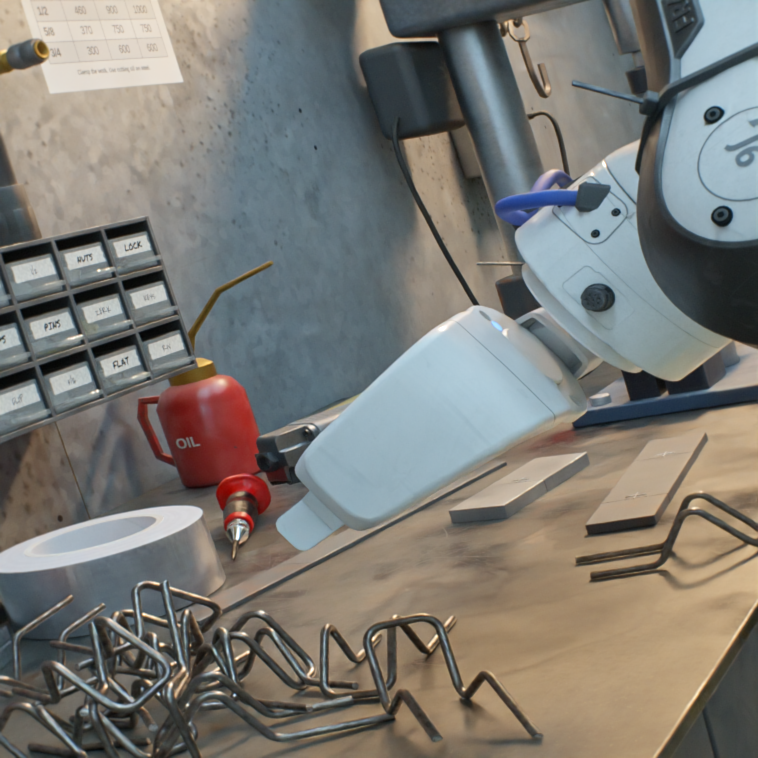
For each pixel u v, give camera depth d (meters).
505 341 0.562
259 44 1.661
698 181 0.415
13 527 1.178
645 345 0.546
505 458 1.110
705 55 0.445
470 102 1.795
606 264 0.538
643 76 1.714
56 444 1.243
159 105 1.470
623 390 1.205
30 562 0.884
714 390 1.113
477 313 0.595
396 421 0.515
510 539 0.869
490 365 0.528
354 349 1.706
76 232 1.078
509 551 0.843
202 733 0.649
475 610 0.744
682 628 0.643
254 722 0.607
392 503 0.519
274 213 1.617
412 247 1.884
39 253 1.058
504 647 0.676
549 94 2.200
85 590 0.860
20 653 0.858
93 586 0.860
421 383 0.514
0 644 0.838
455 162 2.050
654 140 0.442
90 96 1.376
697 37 0.452
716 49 0.442
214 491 1.254
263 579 0.897
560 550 0.819
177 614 0.871
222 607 0.852
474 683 0.603
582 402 0.601
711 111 0.421
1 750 0.683
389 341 1.782
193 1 1.560
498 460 1.109
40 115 1.307
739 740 0.691
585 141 2.530
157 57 1.479
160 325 1.175
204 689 0.701
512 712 0.569
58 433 1.249
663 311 0.538
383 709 0.630
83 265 1.078
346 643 0.688
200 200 1.500
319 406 1.617
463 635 0.708
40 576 0.863
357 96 1.840
